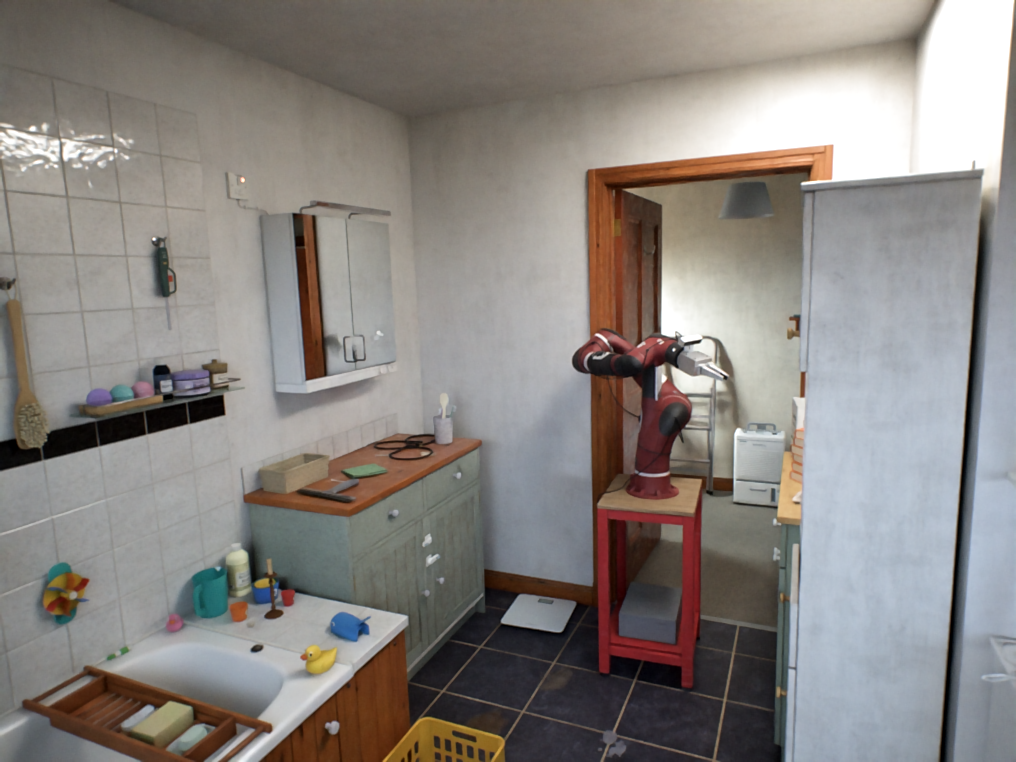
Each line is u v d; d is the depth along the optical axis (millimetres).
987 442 1378
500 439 3315
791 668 1647
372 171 3009
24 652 1695
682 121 2738
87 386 1823
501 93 2899
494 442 3332
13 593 1667
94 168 1821
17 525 1670
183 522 2124
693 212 4684
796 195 4402
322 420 2748
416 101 2980
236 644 1952
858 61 2456
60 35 1738
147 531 2006
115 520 1910
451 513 2874
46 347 1720
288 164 2519
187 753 1469
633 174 2839
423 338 3410
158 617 2051
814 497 1561
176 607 2110
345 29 2118
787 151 2579
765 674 2633
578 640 2927
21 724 1637
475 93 2885
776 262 4514
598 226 2936
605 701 2499
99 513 1866
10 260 1635
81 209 1792
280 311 2423
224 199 2247
